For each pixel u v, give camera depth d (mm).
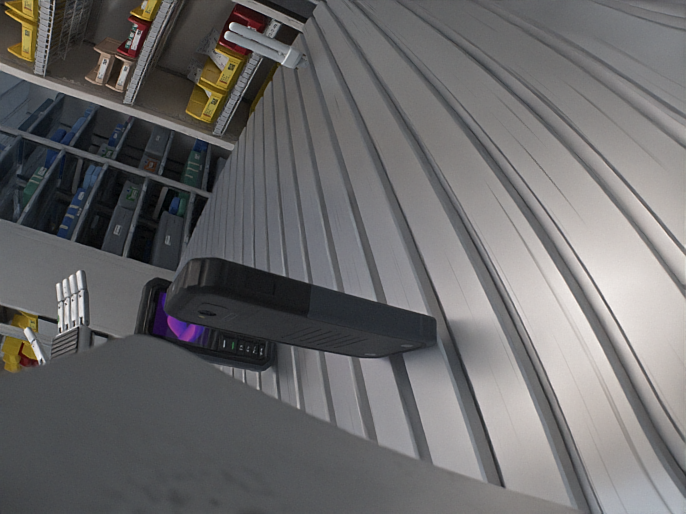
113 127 3205
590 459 122
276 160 548
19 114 2692
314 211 387
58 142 2391
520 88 219
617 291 134
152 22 947
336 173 369
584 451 125
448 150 245
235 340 355
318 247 358
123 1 1156
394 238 268
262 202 537
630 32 146
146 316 315
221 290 147
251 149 686
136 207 2415
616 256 138
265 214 519
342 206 342
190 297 153
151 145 3019
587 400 132
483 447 172
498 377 172
